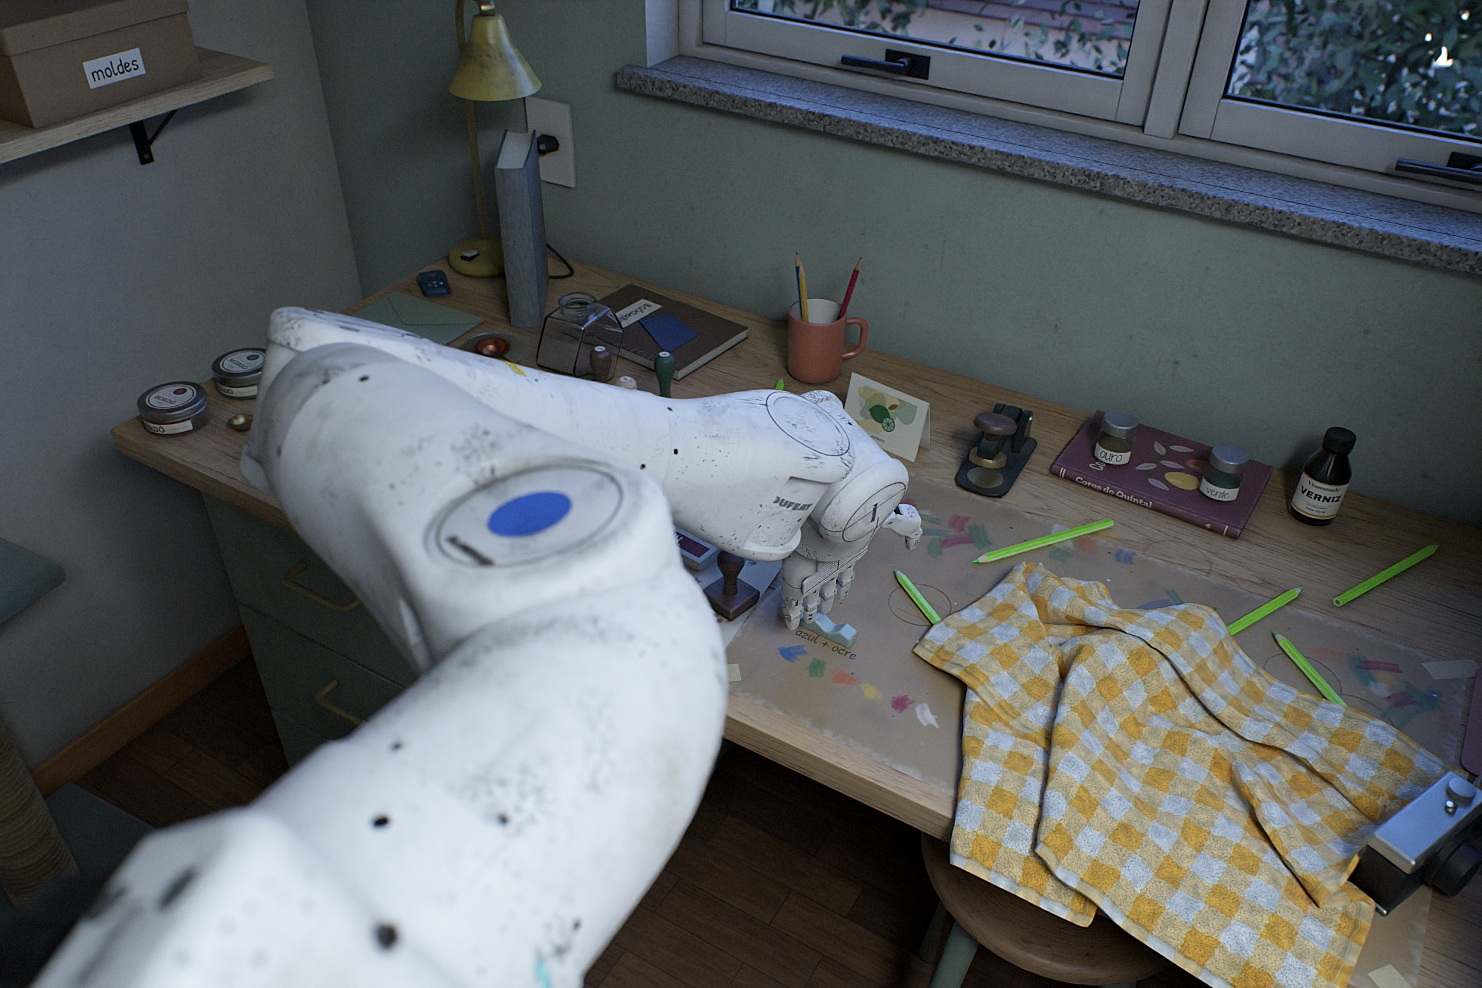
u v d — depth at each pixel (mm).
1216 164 1289
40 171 1525
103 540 1786
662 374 1343
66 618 1773
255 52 1743
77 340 1645
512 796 304
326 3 1769
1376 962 837
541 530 389
